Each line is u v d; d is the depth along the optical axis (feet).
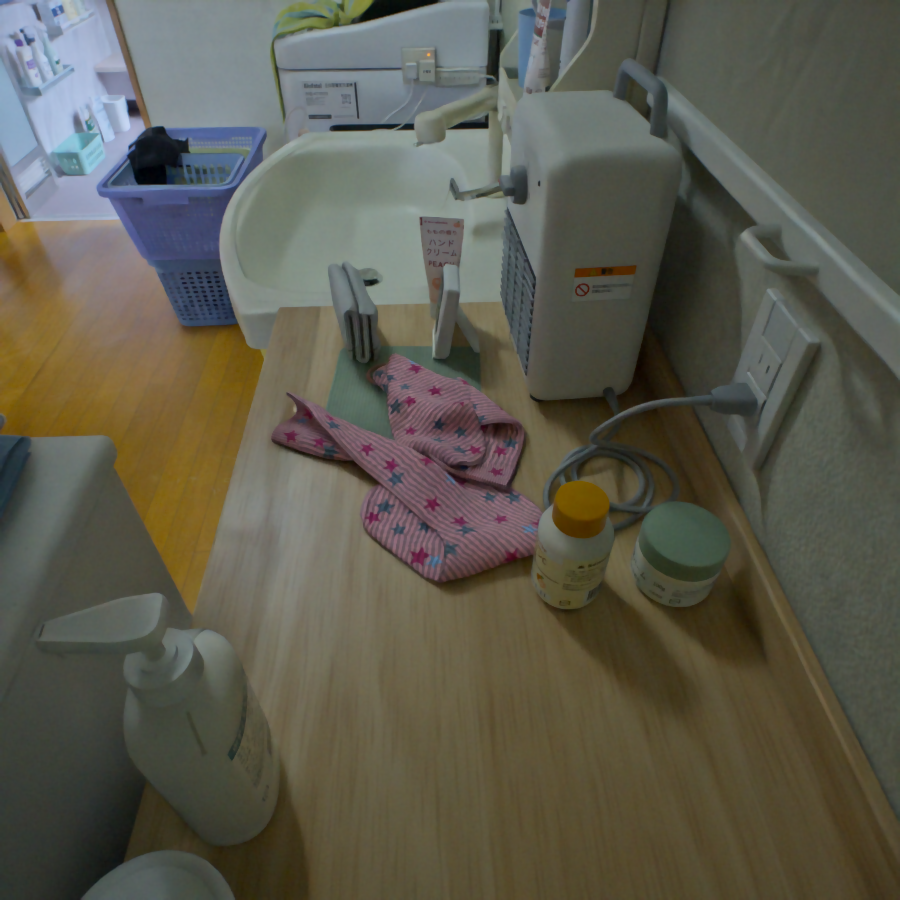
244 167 6.367
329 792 1.339
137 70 7.914
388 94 5.643
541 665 1.544
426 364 2.419
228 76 8.003
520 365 2.279
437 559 1.747
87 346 7.115
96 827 1.327
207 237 6.414
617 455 2.046
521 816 1.305
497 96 3.396
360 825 1.294
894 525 1.165
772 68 1.367
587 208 1.730
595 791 1.339
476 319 2.663
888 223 1.042
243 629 1.617
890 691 1.189
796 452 1.468
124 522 1.492
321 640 1.594
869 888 1.198
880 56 1.048
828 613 1.369
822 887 1.215
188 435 6.043
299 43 5.344
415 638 1.597
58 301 7.815
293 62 5.437
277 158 4.228
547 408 2.244
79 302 7.797
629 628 1.616
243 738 1.094
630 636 1.600
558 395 2.185
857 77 1.104
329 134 4.550
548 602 1.653
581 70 2.224
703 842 1.270
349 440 2.022
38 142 9.783
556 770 1.370
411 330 2.604
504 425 2.152
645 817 1.303
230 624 1.627
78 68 11.512
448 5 5.222
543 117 1.891
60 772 1.208
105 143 11.897
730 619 1.634
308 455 2.075
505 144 4.457
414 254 4.271
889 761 1.198
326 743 1.412
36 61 9.894
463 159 4.249
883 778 1.216
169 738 0.972
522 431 2.112
